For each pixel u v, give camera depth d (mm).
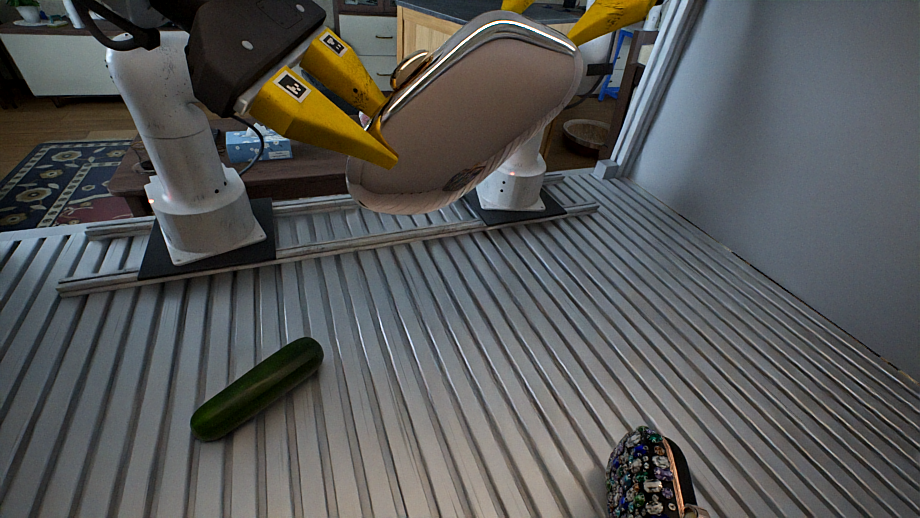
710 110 759
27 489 356
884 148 545
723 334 591
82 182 2042
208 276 583
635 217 830
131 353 472
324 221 715
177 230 544
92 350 479
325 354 497
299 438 414
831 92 588
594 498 397
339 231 696
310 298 567
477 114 274
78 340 479
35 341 475
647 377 516
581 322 581
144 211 1354
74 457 380
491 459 416
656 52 803
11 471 371
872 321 588
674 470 327
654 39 1755
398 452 412
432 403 461
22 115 2570
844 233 601
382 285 602
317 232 688
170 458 387
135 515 349
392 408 449
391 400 457
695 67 773
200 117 503
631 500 332
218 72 201
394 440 422
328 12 3252
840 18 565
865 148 563
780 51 638
